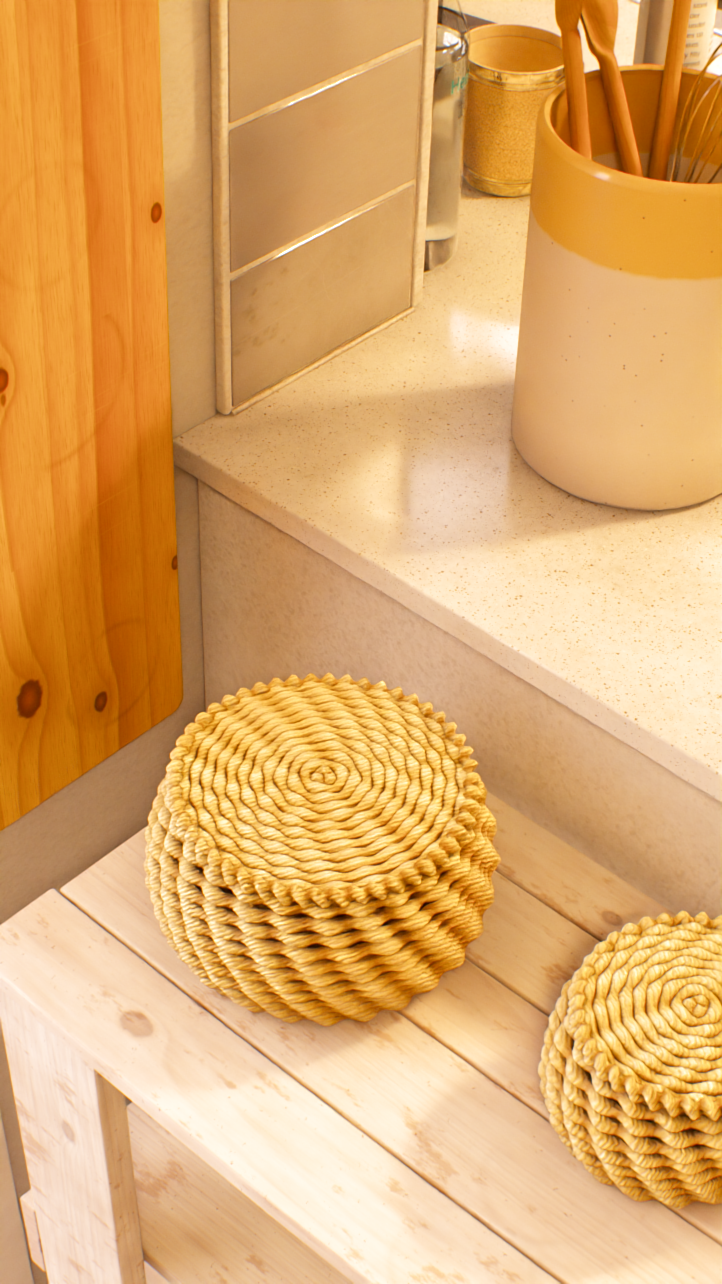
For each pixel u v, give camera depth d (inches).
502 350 54.68
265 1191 41.13
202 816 43.04
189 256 48.24
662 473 48.69
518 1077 43.50
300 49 47.02
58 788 52.57
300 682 46.21
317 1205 40.93
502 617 46.57
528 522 49.19
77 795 55.69
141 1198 52.12
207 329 50.14
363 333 54.81
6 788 50.84
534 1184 41.47
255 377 52.08
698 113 48.39
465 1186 41.39
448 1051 43.96
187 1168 52.88
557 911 47.15
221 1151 41.82
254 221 48.94
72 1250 51.86
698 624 46.63
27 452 45.31
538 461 50.08
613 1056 39.89
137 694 53.25
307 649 53.18
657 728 44.05
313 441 51.32
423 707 45.74
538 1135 42.39
